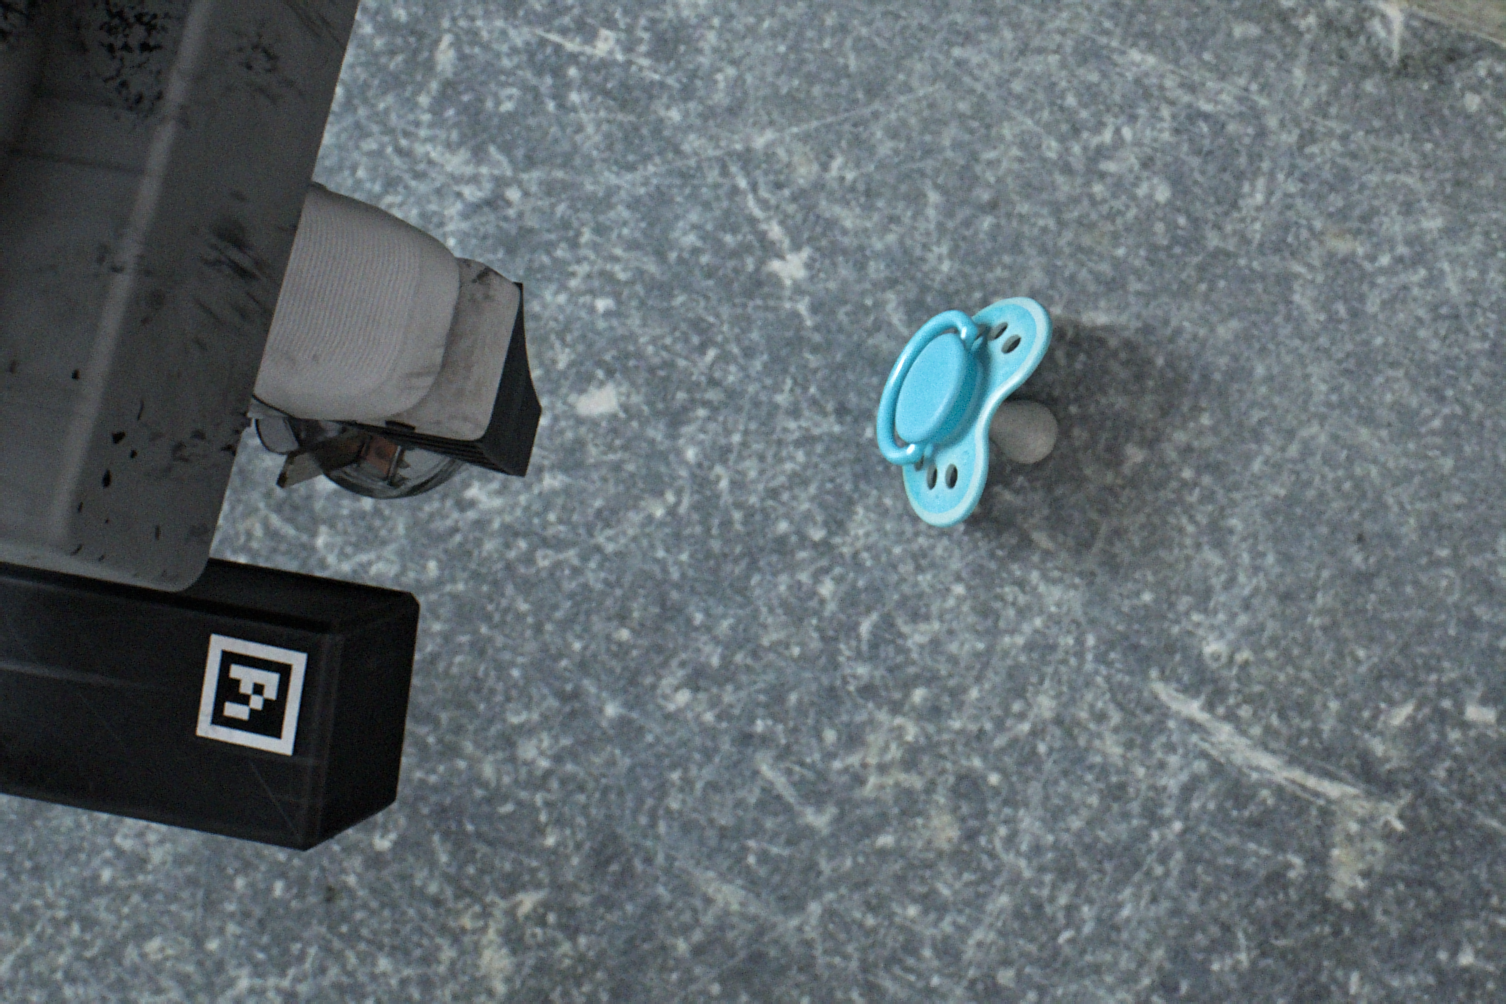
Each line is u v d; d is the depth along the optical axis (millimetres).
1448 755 785
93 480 337
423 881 781
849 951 778
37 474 333
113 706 413
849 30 814
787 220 806
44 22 346
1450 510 794
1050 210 806
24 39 342
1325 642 789
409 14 815
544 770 785
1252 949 778
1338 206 806
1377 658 789
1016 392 799
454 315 459
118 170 342
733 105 811
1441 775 784
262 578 429
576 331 802
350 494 796
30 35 343
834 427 798
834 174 808
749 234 806
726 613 791
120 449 341
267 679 409
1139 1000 776
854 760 785
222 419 363
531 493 796
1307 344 801
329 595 424
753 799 784
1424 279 803
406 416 458
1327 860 781
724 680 788
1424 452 797
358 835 783
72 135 344
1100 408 799
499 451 506
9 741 416
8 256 340
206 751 411
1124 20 814
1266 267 804
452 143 809
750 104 811
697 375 800
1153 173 808
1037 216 806
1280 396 799
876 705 787
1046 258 804
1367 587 791
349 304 440
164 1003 777
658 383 800
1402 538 793
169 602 412
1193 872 781
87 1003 777
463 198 807
